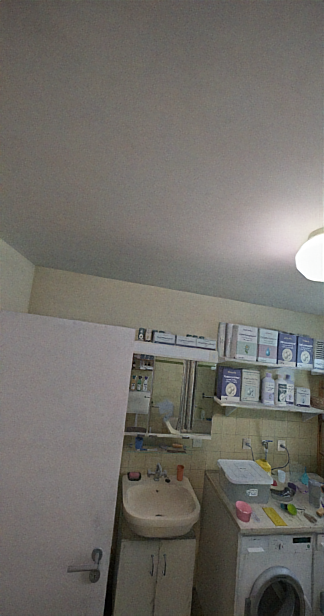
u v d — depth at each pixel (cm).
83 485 103.4
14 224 113.7
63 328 106.7
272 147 51.2
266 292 180.6
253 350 204.6
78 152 60.5
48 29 35.8
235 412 218.9
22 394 100.7
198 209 79.2
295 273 129.2
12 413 99.2
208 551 183.7
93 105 47.1
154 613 157.0
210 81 39.9
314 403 219.3
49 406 102.8
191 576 163.8
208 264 133.8
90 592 100.6
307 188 62.3
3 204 94.6
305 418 227.5
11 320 102.0
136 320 207.9
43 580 96.9
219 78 39.3
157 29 34.0
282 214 75.6
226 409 215.3
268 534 153.5
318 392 238.6
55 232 116.8
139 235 106.8
